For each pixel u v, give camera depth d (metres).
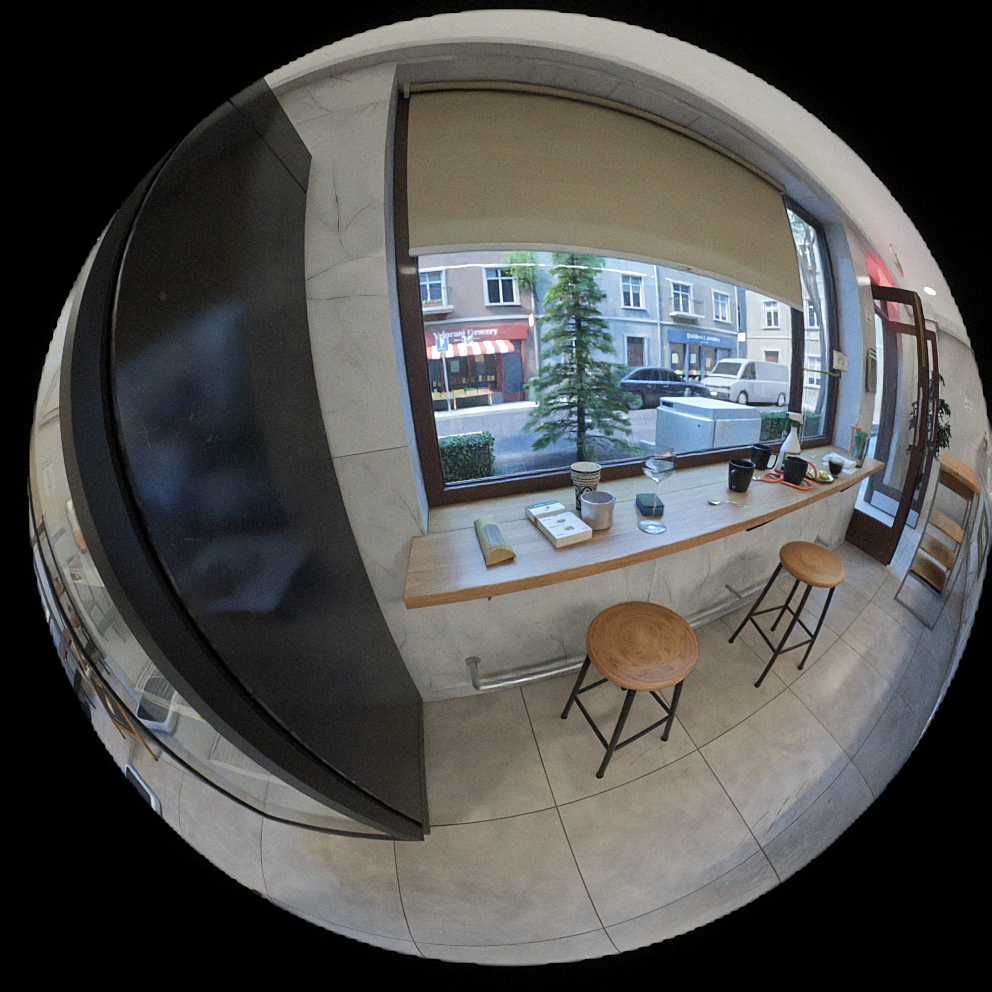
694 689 1.011
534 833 0.580
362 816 0.334
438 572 0.670
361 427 0.707
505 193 0.678
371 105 0.348
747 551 1.218
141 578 0.142
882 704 0.438
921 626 0.573
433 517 0.940
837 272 0.949
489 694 1.143
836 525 1.482
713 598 1.278
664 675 0.597
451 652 1.031
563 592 1.027
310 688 0.388
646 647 0.687
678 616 0.764
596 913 0.237
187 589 0.204
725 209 0.774
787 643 1.060
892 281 0.851
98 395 0.092
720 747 0.731
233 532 0.307
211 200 0.158
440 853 0.502
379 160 0.456
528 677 0.969
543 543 0.754
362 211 0.511
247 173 0.200
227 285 0.270
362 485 0.758
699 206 0.763
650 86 0.375
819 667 0.852
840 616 1.052
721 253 0.850
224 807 0.375
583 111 0.557
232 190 0.190
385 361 0.666
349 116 0.352
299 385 0.541
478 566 0.683
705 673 1.070
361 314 0.612
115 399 0.117
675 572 1.127
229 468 0.313
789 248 0.870
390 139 0.485
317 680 0.418
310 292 0.561
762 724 0.746
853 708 0.552
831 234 0.821
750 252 0.860
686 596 1.209
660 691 1.046
